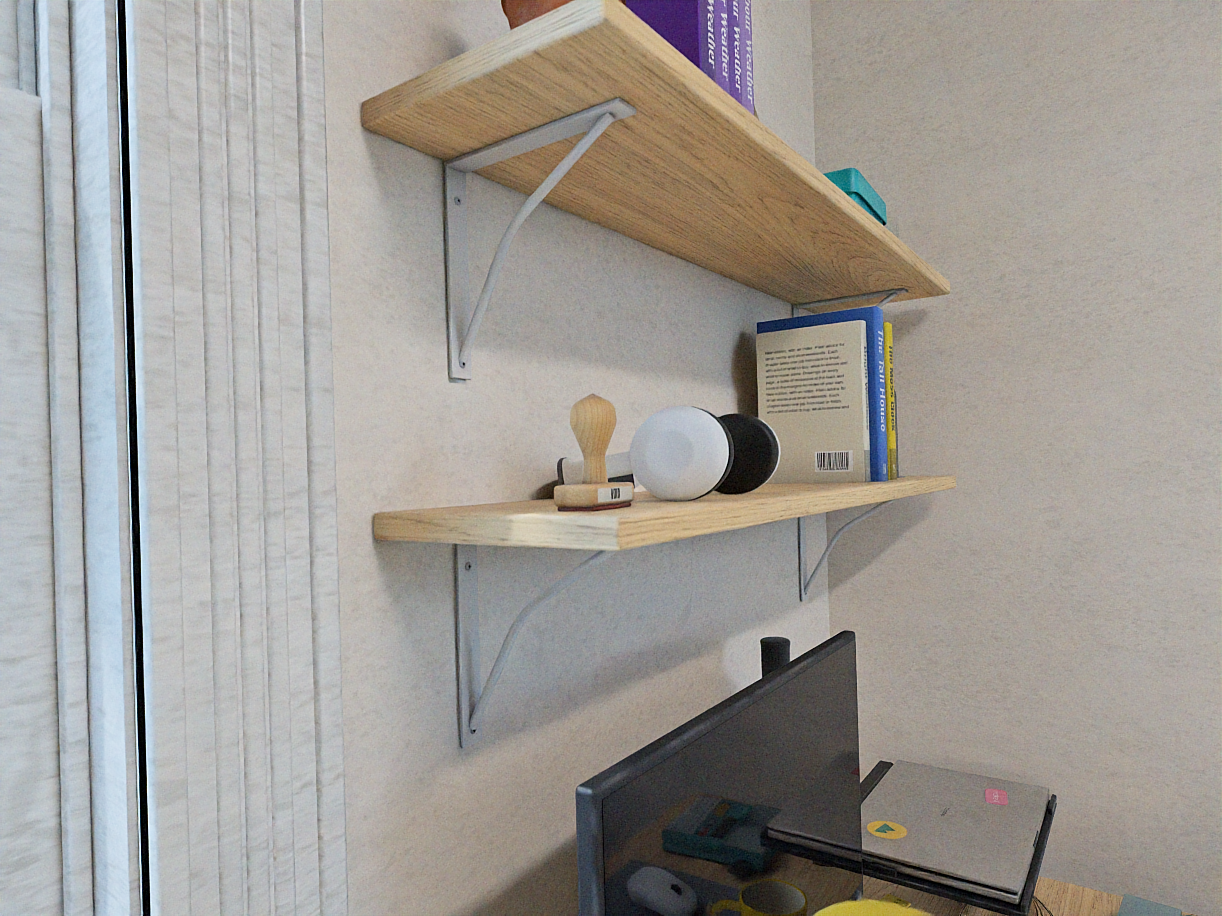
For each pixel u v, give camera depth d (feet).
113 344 1.381
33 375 1.445
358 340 1.810
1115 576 3.585
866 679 4.262
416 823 1.914
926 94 4.036
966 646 3.963
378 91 1.876
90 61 1.418
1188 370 3.417
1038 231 3.747
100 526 1.423
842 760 2.665
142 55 1.365
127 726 1.382
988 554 3.896
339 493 1.757
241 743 1.500
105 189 1.389
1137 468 3.530
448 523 1.669
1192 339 3.407
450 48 2.077
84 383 1.454
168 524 1.381
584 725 2.485
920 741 4.101
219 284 1.476
